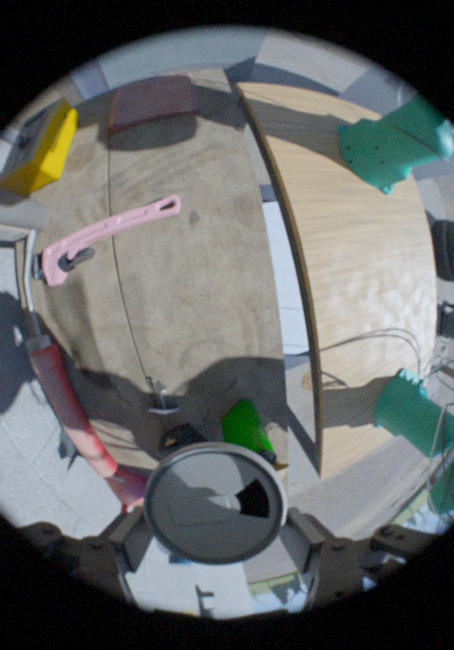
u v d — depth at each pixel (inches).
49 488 8.61
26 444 8.78
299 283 14.10
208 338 12.13
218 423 13.61
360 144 8.56
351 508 94.81
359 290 13.16
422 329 15.52
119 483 12.61
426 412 10.76
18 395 10.07
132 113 7.47
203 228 10.69
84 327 10.76
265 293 12.02
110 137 8.05
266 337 12.64
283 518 2.03
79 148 7.71
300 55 23.41
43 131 3.85
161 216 9.69
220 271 11.38
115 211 9.63
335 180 11.07
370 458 74.09
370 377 15.26
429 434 9.24
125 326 11.26
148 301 11.15
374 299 13.55
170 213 9.66
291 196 11.05
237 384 13.09
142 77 19.80
